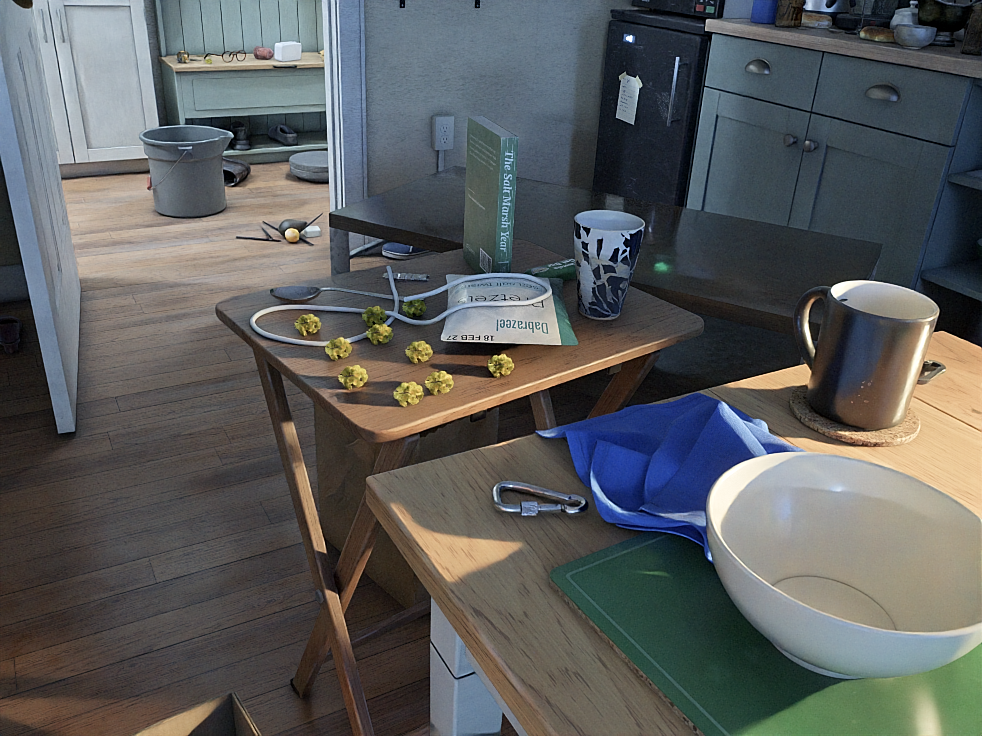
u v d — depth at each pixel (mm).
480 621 480
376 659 1432
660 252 1967
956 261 2234
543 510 565
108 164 3949
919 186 2115
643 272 1846
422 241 2017
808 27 2485
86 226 3305
